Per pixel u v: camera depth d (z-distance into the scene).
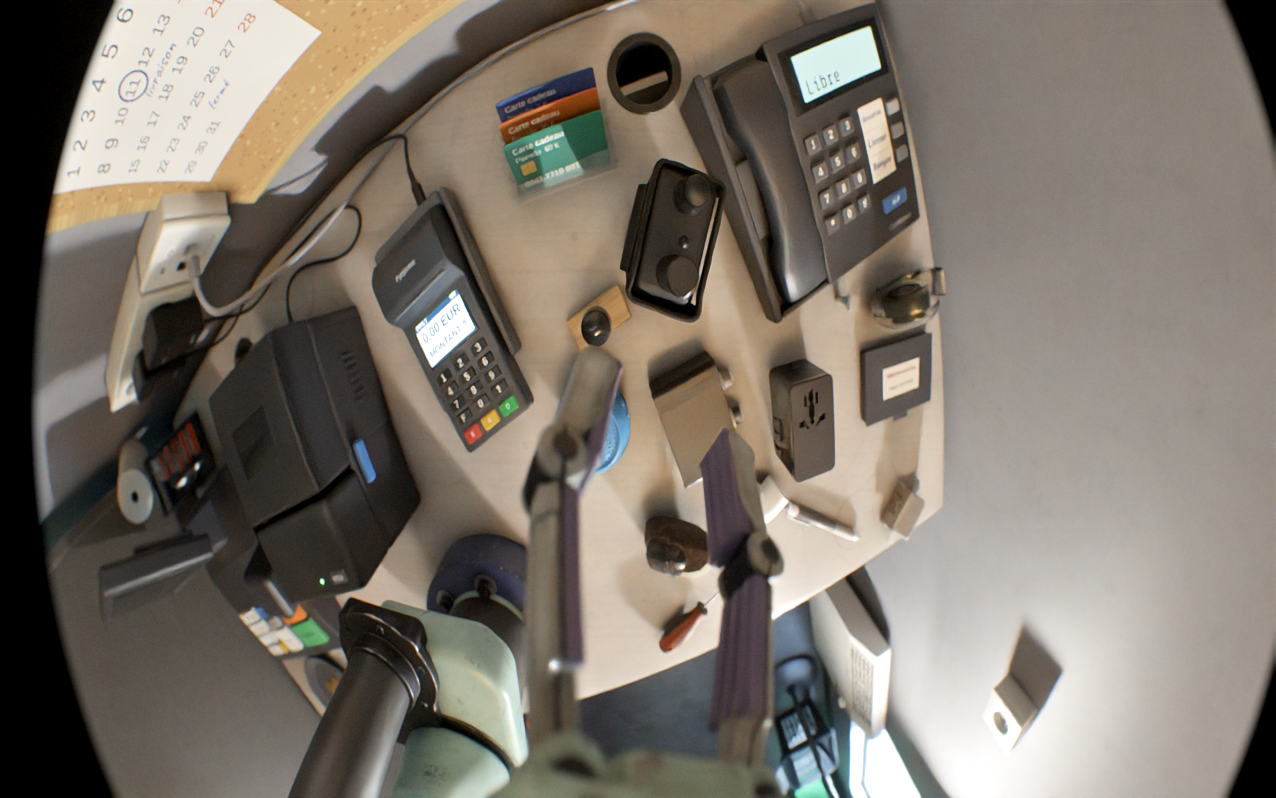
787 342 0.387
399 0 0.153
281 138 0.166
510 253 0.328
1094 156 0.143
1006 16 0.169
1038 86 0.172
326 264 0.292
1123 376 0.165
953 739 0.535
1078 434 0.231
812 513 0.438
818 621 1.173
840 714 1.504
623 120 0.312
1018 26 0.163
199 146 0.087
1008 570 0.367
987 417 0.376
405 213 0.299
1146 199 0.103
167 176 0.069
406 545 0.384
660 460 0.400
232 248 0.214
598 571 0.424
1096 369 0.198
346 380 0.275
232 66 0.076
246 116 0.115
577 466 0.077
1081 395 0.221
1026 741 0.310
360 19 0.142
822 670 1.643
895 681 0.817
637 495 0.406
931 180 0.361
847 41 0.251
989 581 0.412
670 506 0.415
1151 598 0.127
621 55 0.298
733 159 0.294
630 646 0.461
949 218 0.354
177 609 0.199
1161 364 0.120
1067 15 0.110
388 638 0.195
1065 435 0.250
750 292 0.369
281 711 0.363
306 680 0.424
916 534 0.614
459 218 0.293
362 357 0.305
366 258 0.301
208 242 0.138
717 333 0.375
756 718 0.062
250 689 0.310
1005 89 0.210
